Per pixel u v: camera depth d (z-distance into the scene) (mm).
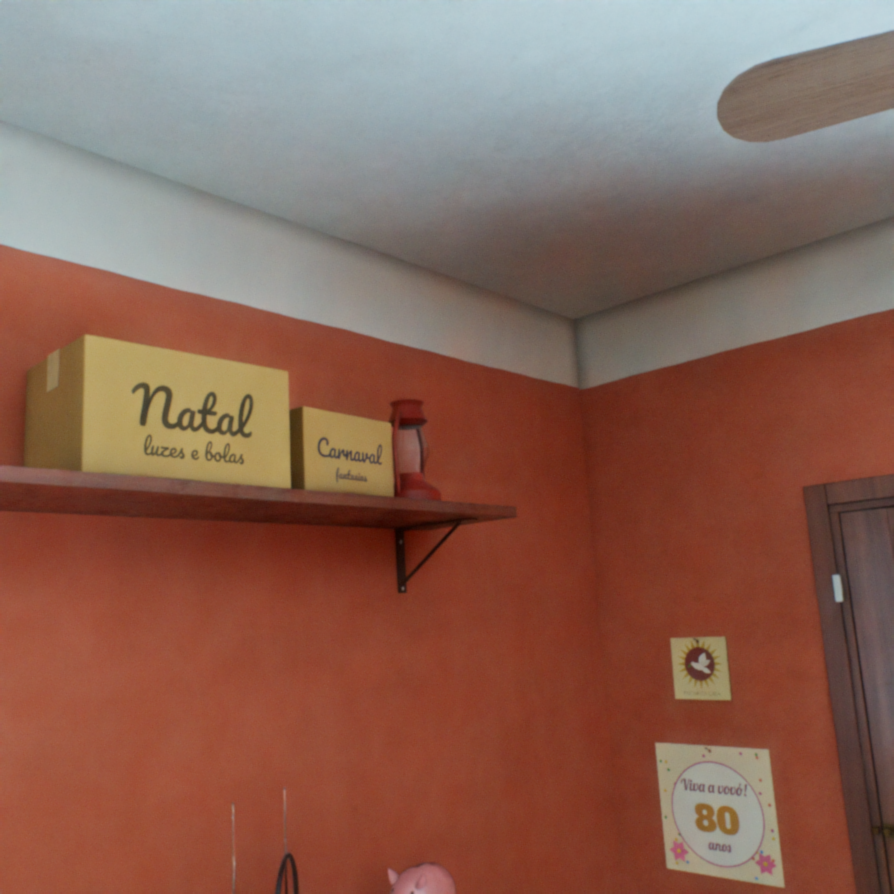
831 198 1886
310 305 1852
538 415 2375
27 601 1342
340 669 1750
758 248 2133
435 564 1994
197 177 1653
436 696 1927
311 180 1687
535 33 1295
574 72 1394
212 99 1412
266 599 1652
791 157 1701
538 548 2277
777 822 2035
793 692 2039
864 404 1995
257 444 1401
